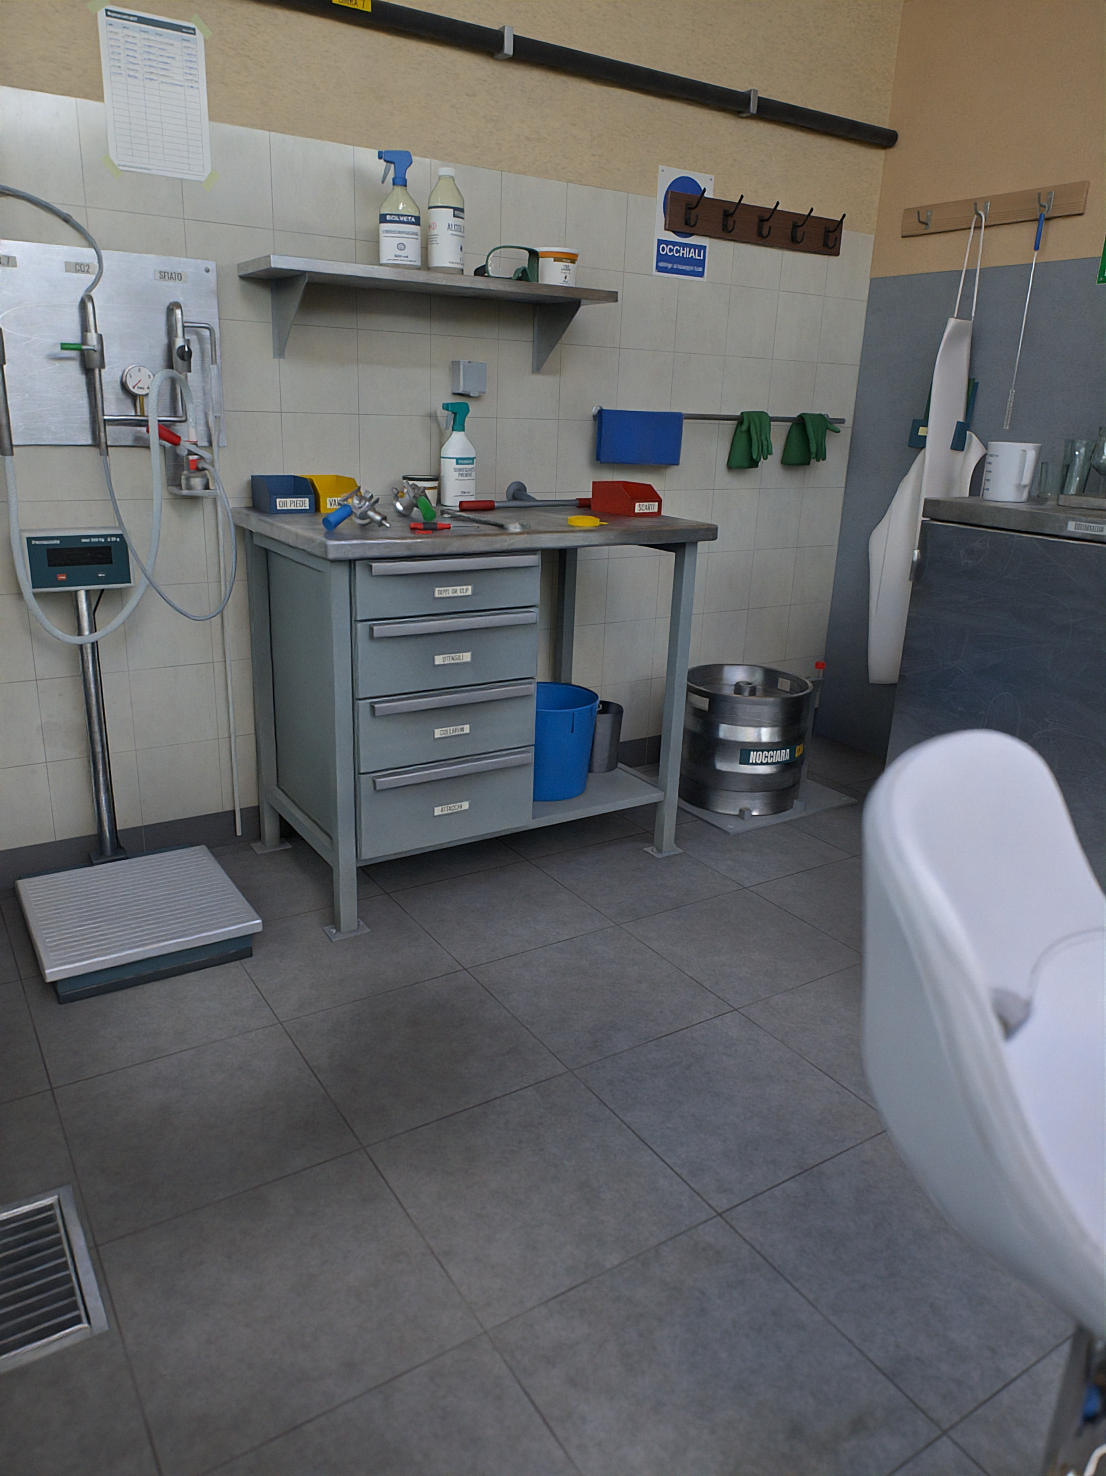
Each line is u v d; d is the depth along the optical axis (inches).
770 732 116.38
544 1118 68.32
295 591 92.95
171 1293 54.08
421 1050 74.94
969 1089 24.13
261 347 95.31
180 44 85.19
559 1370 50.60
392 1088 70.71
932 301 126.10
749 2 112.72
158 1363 50.18
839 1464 46.59
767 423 125.23
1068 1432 32.75
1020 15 112.29
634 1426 47.97
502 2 98.41
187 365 89.54
